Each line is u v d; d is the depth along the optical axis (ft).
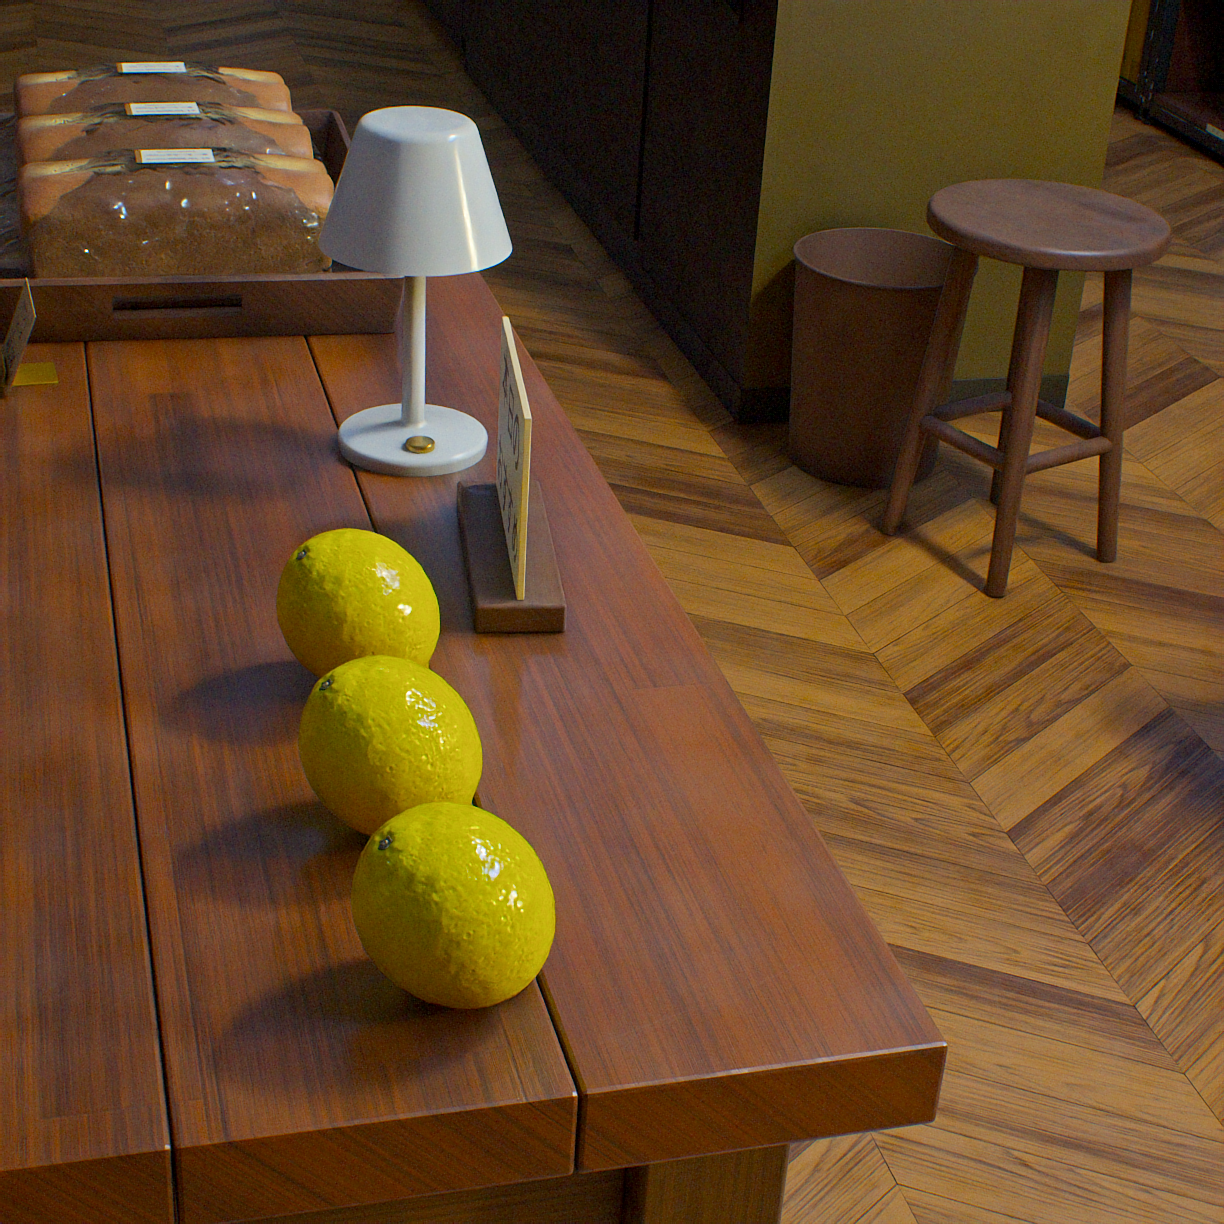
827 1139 5.581
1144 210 8.336
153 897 2.346
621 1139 2.142
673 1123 2.150
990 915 6.531
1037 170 9.714
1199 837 6.995
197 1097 2.060
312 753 2.369
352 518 3.240
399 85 15.235
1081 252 7.811
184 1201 2.029
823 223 9.557
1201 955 6.409
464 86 15.320
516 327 10.913
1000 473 9.197
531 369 3.840
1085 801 7.154
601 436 9.704
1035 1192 5.447
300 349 3.861
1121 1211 5.402
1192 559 8.913
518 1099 2.087
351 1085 2.089
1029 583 8.614
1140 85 15.545
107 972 2.223
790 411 9.524
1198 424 10.289
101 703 2.709
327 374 3.760
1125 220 8.211
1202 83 15.535
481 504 3.206
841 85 9.262
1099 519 8.752
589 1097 2.103
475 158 3.224
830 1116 2.205
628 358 10.612
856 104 9.323
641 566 3.153
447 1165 2.096
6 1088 2.054
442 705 2.388
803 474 9.457
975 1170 5.508
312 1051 2.131
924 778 7.224
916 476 9.411
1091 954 6.381
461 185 3.202
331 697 2.357
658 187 10.955
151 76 4.535
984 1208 5.384
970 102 9.463
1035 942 6.419
